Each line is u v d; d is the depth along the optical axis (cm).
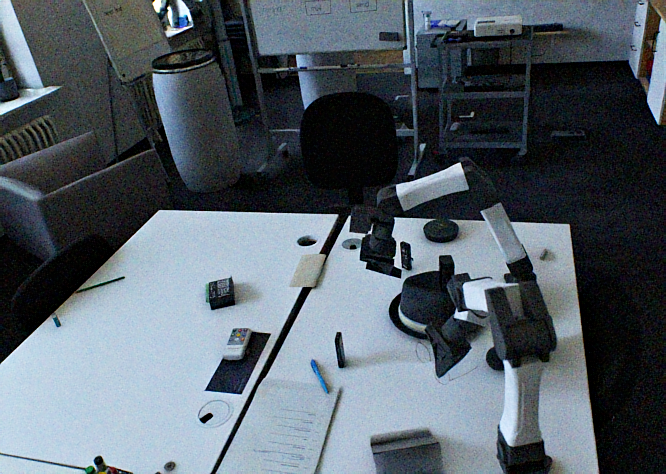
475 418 130.5
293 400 140.8
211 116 393.3
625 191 353.3
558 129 448.4
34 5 403.2
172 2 596.9
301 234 210.0
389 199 148.1
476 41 372.4
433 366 146.1
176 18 605.1
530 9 561.5
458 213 354.1
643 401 216.4
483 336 153.4
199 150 400.8
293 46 384.6
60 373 159.4
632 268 286.8
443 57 538.7
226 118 404.6
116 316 179.5
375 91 588.1
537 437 105.1
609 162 389.5
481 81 405.0
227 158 413.5
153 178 311.7
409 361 148.6
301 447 128.6
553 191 364.0
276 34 383.5
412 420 132.1
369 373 146.6
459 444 125.0
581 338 148.5
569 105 490.0
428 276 160.4
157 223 231.1
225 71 533.8
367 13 359.0
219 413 139.7
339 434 131.1
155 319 175.7
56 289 194.5
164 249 212.3
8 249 382.9
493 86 381.9
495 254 185.8
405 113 520.7
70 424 142.4
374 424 132.4
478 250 188.9
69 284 199.7
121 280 197.3
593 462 117.5
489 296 97.9
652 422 208.0
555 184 371.6
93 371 158.5
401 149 450.7
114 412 144.2
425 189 147.2
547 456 118.7
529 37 365.3
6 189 286.8
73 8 437.9
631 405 215.5
